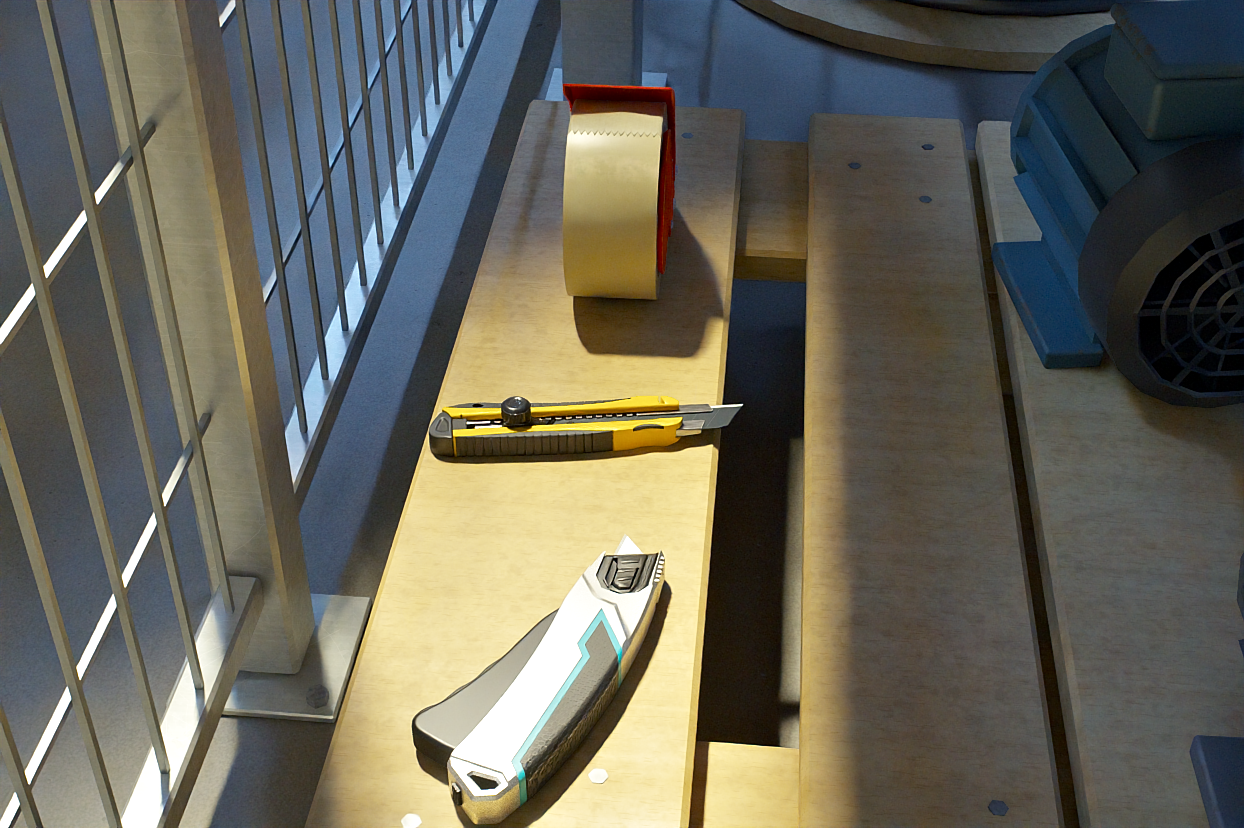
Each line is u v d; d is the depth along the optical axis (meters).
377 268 1.043
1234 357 0.833
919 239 0.949
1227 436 0.802
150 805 0.702
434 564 0.729
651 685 0.671
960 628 0.697
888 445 0.797
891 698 0.666
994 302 0.985
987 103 1.398
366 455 1.019
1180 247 0.741
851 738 0.649
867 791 0.628
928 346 0.863
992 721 0.656
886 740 0.648
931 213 0.972
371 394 1.069
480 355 0.857
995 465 0.785
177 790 0.711
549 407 0.800
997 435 0.803
